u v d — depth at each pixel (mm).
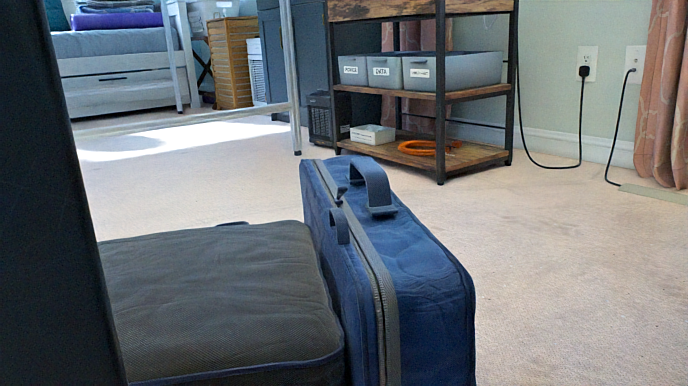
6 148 93
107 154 2279
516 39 1600
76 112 3235
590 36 1638
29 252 99
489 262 1035
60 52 3141
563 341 768
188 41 3524
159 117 3310
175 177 1825
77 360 109
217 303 415
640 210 1262
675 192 1373
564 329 798
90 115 3284
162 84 3301
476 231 1194
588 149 1713
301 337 376
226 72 3248
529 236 1149
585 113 1708
